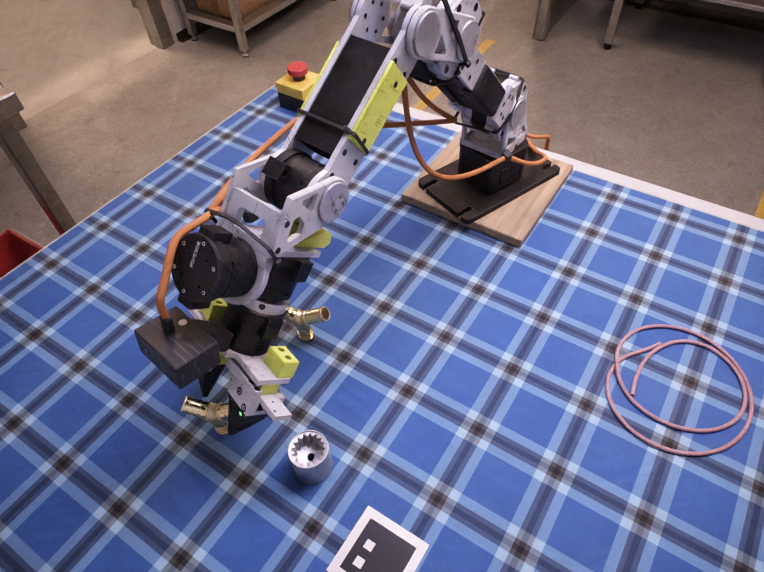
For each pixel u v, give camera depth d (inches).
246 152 40.76
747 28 112.46
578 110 95.58
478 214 34.11
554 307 30.61
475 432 26.01
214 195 37.73
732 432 25.60
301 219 20.24
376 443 25.82
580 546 22.65
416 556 22.60
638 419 26.16
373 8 21.79
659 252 33.00
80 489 24.87
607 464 24.82
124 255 34.30
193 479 24.99
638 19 116.56
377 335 29.78
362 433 26.16
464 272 32.48
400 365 28.51
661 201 35.88
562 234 34.24
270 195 21.47
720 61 104.53
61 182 87.38
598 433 25.78
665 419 26.12
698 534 22.80
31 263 34.12
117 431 26.64
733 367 27.60
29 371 29.02
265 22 121.37
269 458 25.51
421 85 102.49
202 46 115.14
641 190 36.81
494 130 31.44
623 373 27.79
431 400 27.16
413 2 22.95
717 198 80.02
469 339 29.42
